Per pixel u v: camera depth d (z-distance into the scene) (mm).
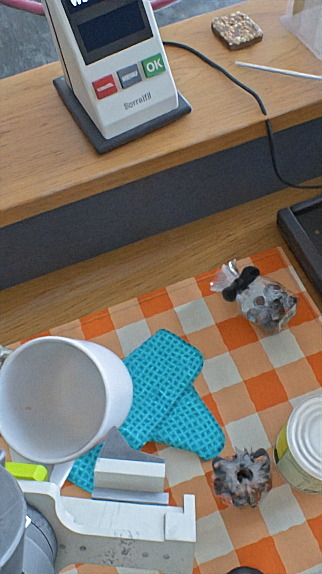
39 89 546
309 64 519
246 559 462
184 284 611
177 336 571
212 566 462
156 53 451
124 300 611
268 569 456
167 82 467
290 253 617
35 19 2494
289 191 663
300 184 667
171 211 620
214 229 647
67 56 451
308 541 463
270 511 479
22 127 519
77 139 502
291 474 450
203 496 492
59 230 575
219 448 509
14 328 609
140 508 242
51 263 624
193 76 529
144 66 449
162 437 510
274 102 497
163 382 543
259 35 537
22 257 594
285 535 468
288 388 535
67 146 498
